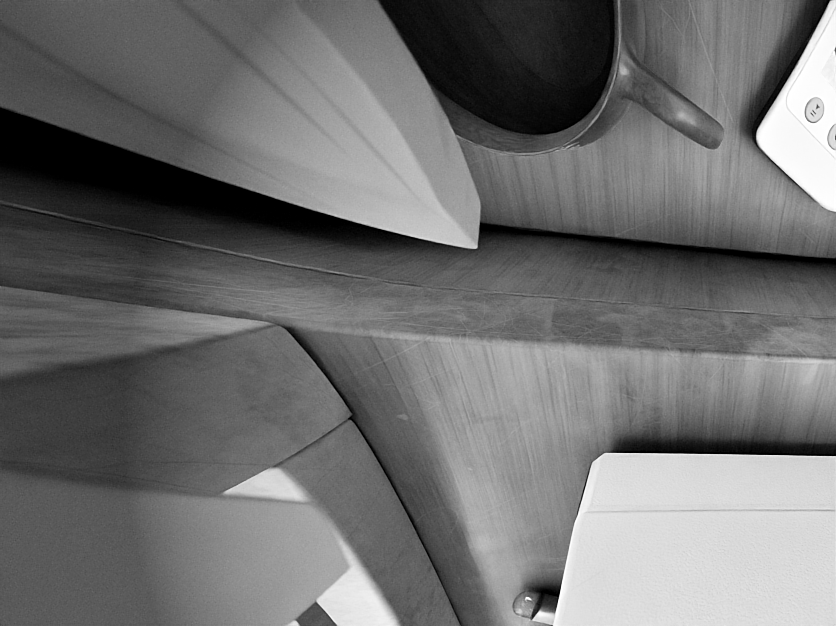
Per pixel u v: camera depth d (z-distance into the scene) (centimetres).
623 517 17.2
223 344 15.4
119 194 22.0
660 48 24.5
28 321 15.0
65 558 5.8
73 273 17.0
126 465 14.2
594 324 19.7
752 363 19.4
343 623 21.9
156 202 22.1
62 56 8.8
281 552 7.6
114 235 19.3
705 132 18.8
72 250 18.0
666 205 28.8
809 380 20.3
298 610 8.6
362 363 17.6
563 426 20.3
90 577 6.1
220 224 21.8
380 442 19.8
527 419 19.9
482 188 27.3
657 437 21.3
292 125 8.6
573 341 18.2
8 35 8.8
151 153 11.2
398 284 20.4
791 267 30.6
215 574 7.0
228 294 17.5
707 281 26.2
